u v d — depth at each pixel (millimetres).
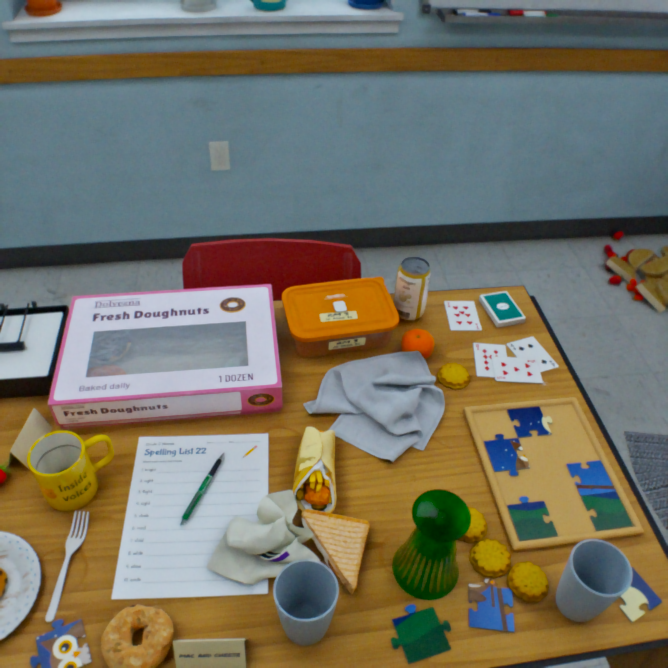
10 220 2405
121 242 2539
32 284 2483
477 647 844
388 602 886
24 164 2259
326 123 2317
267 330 1172
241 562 912
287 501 964
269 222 2577
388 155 2441
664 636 859
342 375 1165
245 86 2182
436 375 1200
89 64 2041
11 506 969
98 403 1043
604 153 2560
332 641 845
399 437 1087
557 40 2211
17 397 1124
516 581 898
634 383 2216
